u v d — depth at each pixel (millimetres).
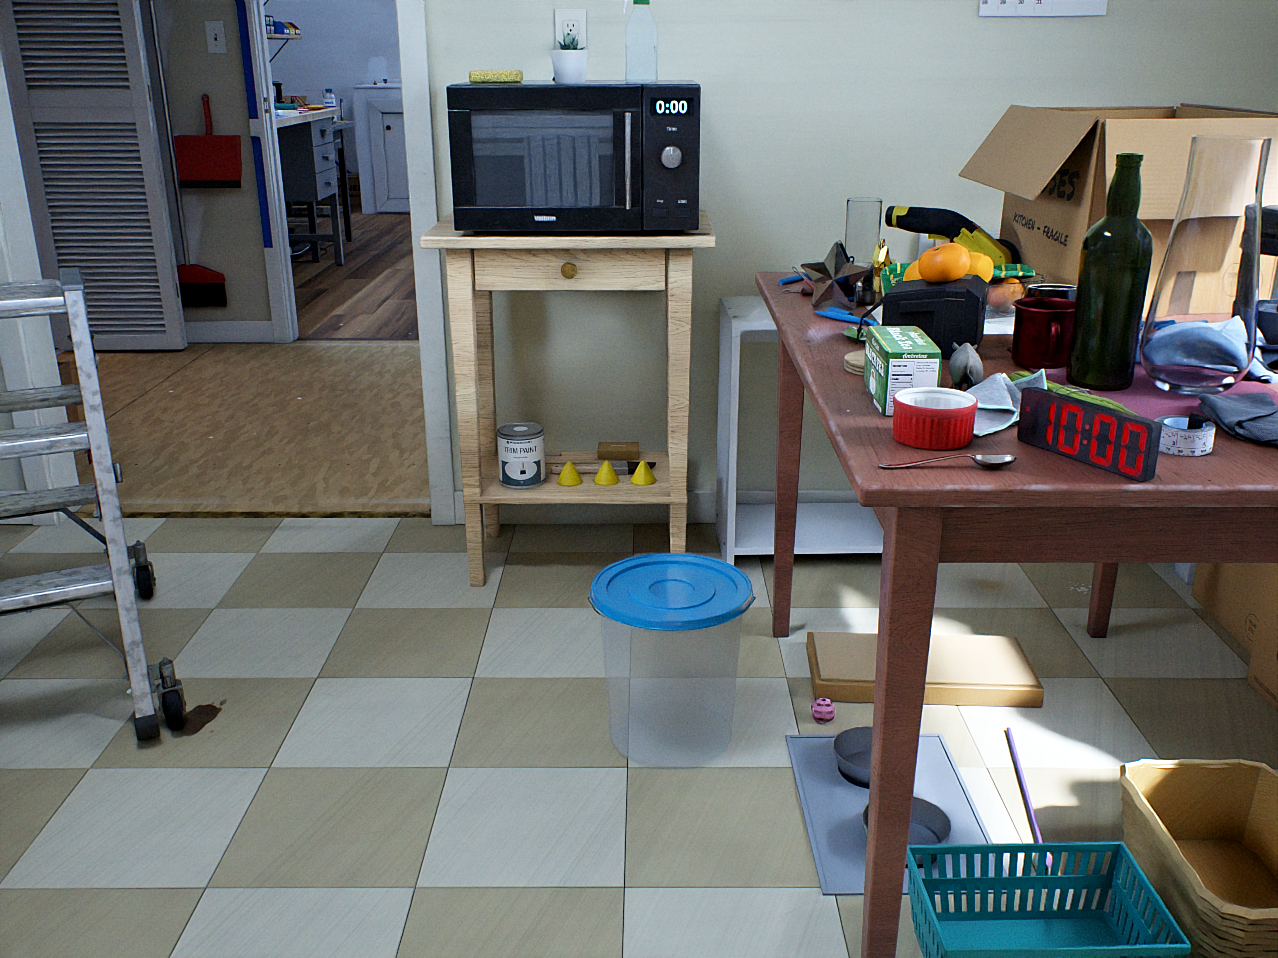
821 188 2761
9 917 1671
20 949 1612
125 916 1671
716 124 2713
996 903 1647
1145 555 1240
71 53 4402
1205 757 2038
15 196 2846
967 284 1606
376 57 9303
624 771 2001
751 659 2366
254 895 1711
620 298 2852
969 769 2004
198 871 1761
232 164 4636
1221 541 1234
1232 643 2428
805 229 2794
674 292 2450
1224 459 1223
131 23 4366
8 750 2070
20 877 1752
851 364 1552
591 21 2639
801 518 2897
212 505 3180
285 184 6139
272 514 3104
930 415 1238
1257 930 1493
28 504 2382
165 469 3455
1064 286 1674
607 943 1616
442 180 2759
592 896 1706
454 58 2667
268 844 1820
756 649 2406
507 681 2287
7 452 1982
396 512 3115
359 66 9326
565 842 1821
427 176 2741
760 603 2606
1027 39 2649
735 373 2584
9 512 2404
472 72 2386
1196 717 2159
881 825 1345
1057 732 2112
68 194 4583
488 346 2784
